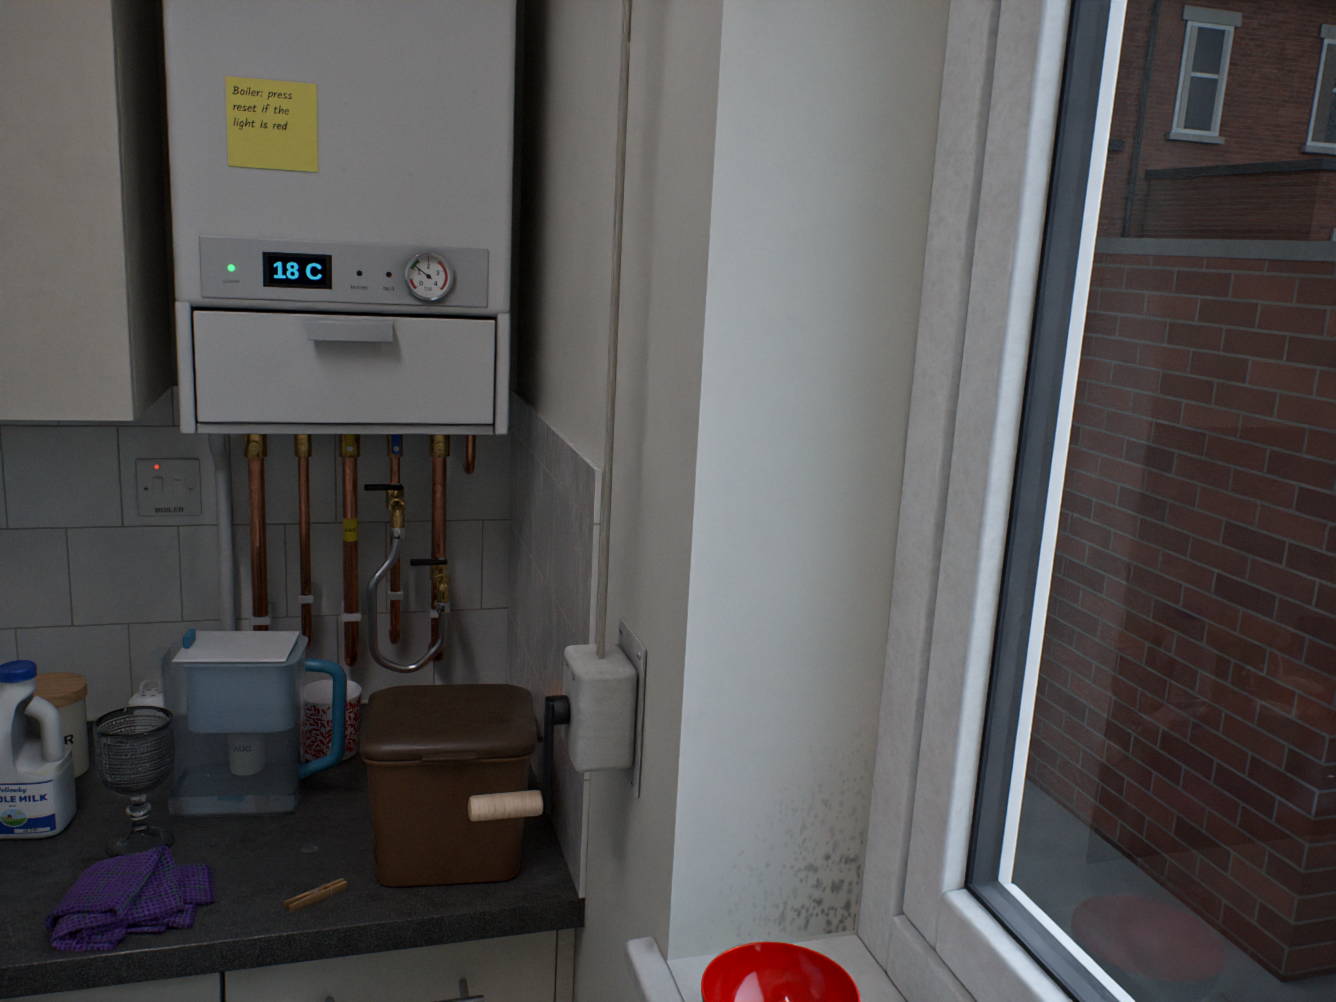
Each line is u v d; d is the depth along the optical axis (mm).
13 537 1609
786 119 840
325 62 1317
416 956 1304
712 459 885
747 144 836
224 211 1322
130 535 1653
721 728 941
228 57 1288
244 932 1210
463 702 1368
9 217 1239
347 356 1396
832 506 924
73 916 1182
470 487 1781
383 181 1365
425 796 1278
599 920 1239
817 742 971
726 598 916
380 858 1296
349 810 1474
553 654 1445
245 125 1307
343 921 1239
